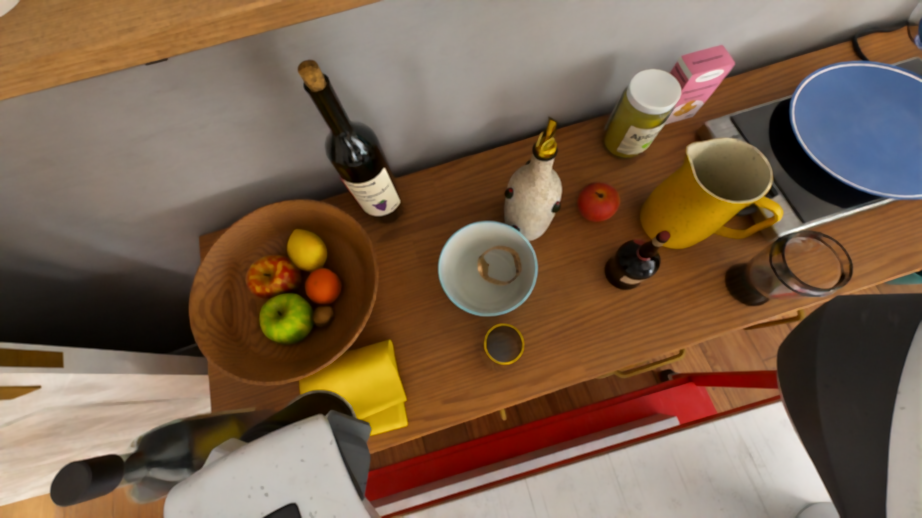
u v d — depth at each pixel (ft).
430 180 2.273
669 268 2.018
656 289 1.984
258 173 2.017
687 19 1.945
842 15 2.329
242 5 0.784
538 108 2.239
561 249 2.085
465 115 2.095
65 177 1.672
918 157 1.976
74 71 0.799
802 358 0.572
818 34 2.436
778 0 2.028
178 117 1.564
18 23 0.797
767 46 2.382
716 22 2.033
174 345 4.134
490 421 4.387
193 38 0.807
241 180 2.027
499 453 3.633
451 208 2.204
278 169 2.036
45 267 2.210
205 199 2.081
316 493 0.511
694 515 1.832
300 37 1.409
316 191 2.323
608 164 2.247
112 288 2.647
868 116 2.072
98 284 2.546
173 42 0.803
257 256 2.073
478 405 1.841
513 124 2.309
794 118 2.044
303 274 2.086
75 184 1.723
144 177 1.806
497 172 2.268
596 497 1.876
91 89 1.358
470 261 2.044
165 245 2.366
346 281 2.029
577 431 3.662
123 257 2.349
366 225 2.195
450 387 1.875
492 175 2.263
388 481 3.603
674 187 1.752
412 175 2.291
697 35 2.081
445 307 2.010
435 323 1.985
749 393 4.349
